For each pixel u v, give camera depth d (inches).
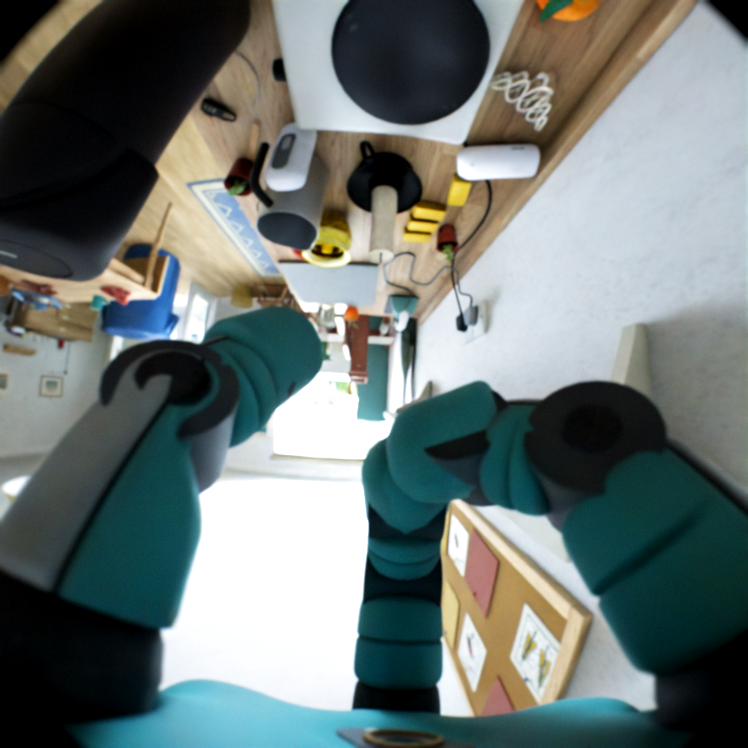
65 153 2.52
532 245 15.61
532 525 4.89
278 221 16.51
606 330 9.92
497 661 12.43
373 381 107.35
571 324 12.29
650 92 5.32
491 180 15.73
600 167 9.05
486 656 13.84
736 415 4.35
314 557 57.52
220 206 60.41
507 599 13.64
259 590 42.08
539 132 11.15
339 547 63.62
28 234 2.46
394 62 6.89
